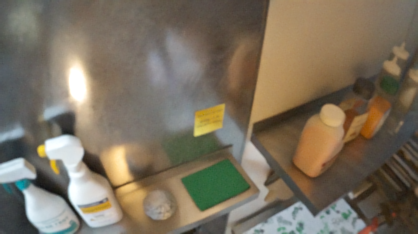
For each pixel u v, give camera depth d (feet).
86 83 1.381
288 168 2.209
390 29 2.774
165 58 1.555
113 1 1.174
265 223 3.869
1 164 1.331
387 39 2.885
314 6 1.877
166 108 1.809
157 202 1.977
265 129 2.555
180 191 2.218
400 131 2.612
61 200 1.642
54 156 1.324
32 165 1.487
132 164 1.987
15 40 0.996
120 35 1.315
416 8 2.863
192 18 1.468
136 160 1.982
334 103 2.926
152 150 2.001
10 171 1.204
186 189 2.237
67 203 1.884
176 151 2.150
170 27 1.438
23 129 1.306
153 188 2.220
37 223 1.505
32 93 1.220
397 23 2.791
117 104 1.583
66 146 1.323
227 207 2.131
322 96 2.819
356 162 2.264
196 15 1.468
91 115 1.528
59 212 1.582
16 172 1.234
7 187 1.265
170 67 1.614
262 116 2.452
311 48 2.187
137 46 1.410
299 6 1.805
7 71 1.058
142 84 1.588
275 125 2.603
